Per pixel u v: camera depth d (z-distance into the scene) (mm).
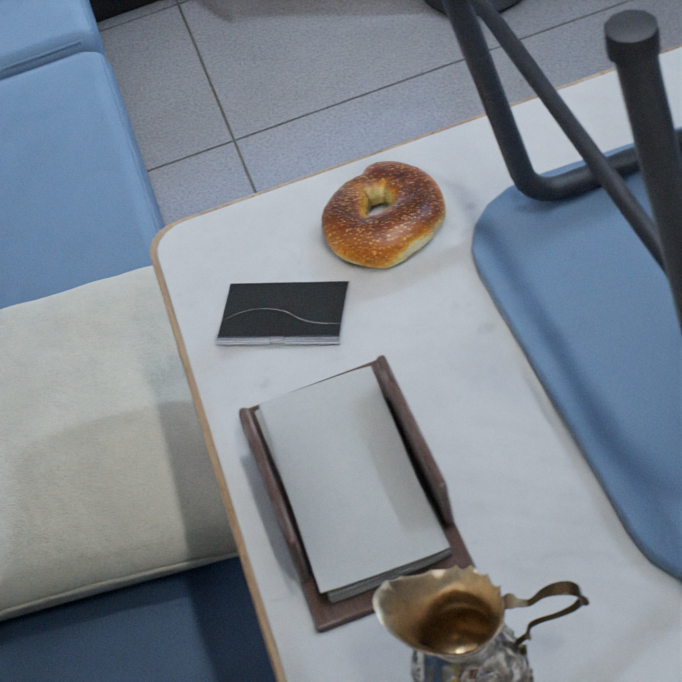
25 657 1366
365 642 986
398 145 1328
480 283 1188
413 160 1308
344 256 1226
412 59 2598
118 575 1347
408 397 1124
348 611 997
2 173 1877
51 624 1386
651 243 830
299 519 1043
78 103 1945
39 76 2007
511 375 1116
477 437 1083
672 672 922
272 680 1294
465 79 2528
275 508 1018
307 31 2723
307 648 992
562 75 2480
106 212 1780
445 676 889
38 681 1345
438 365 1139
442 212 1233
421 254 1226
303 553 1038
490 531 1024
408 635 880
